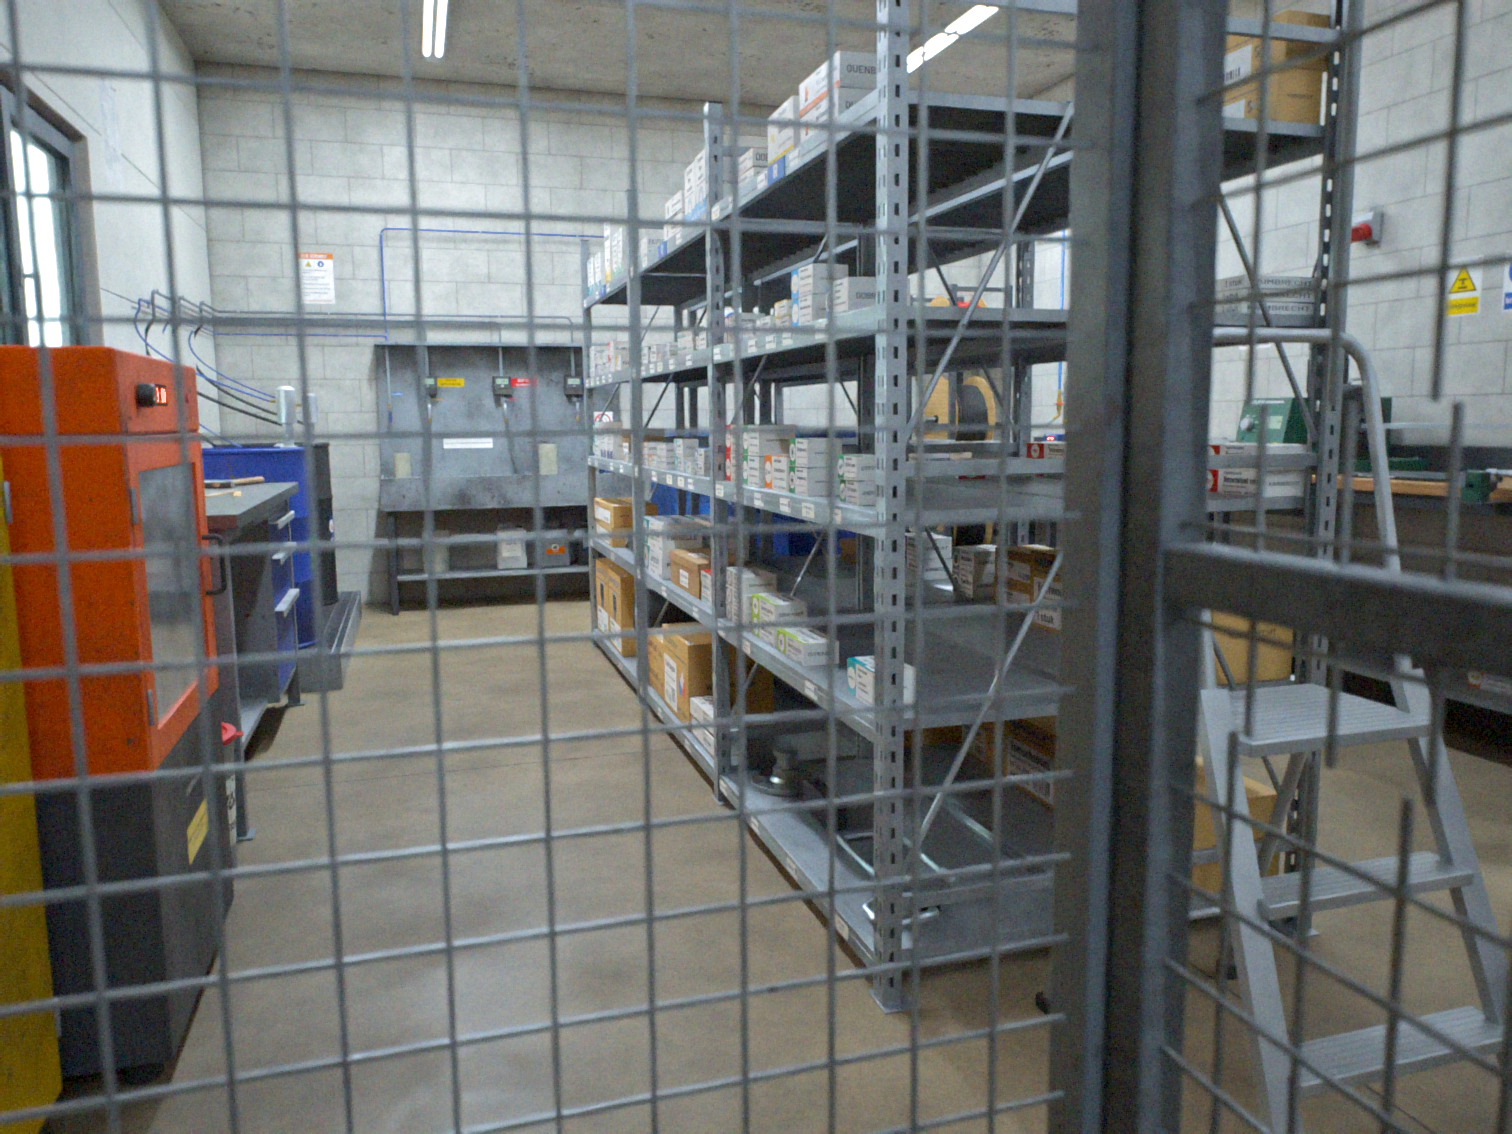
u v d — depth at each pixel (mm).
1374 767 3518
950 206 2812
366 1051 1985
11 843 1554
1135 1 561
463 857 2865
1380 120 4586
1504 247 4095
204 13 5524
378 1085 1883
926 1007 2114
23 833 1601
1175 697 576
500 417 6952
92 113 4122
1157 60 546
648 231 7115
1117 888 611
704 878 2719
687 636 3777
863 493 2189
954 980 2215
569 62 6336
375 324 491
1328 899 1583
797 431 556
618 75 6584
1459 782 3367
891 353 1957
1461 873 1658
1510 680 386
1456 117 410
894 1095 1841
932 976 2231
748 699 3717
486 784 3439
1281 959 2287
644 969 2271
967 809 2927
